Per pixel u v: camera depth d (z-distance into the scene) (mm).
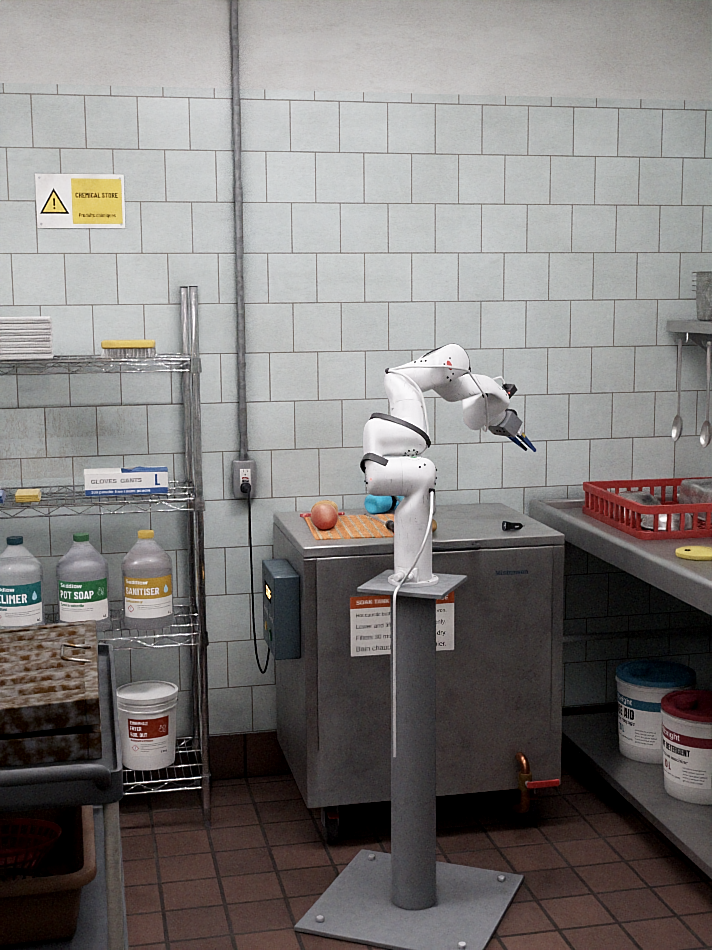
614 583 4343
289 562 3702
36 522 3902
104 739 2124
